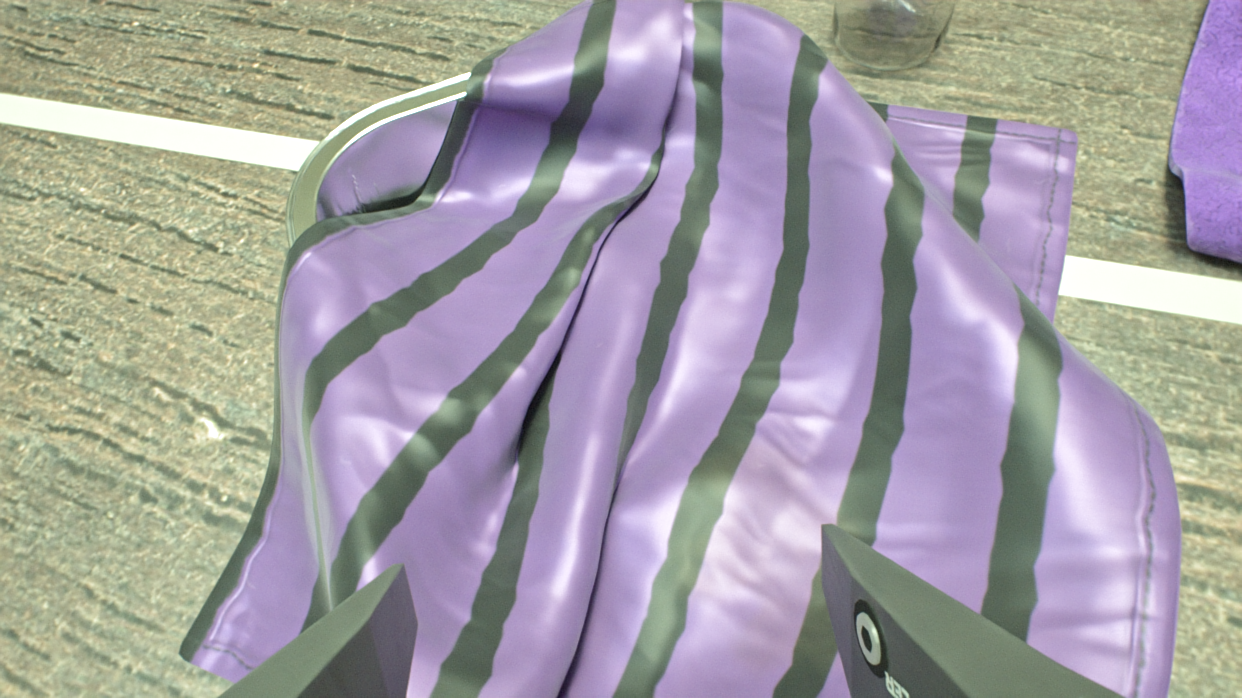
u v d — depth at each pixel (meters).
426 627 0.174
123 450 0.244
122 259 0.282
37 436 0.250
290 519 0.221
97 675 0.212
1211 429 0.210
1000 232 0.245
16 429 0.252
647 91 0.249
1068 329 0.229
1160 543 0.161
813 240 0.227
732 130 0.254
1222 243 0.223
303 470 0.214
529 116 0.257
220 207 0.289
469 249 0.248
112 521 0.233
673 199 0.256
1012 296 0.193
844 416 0.207
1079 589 0.160
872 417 0.203
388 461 0.190
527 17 0.320
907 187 0.209
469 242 0.251
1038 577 0.165
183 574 0.223
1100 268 0.237
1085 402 0.177
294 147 0.299
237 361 0.255
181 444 0.243
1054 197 0.250
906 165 0.215
